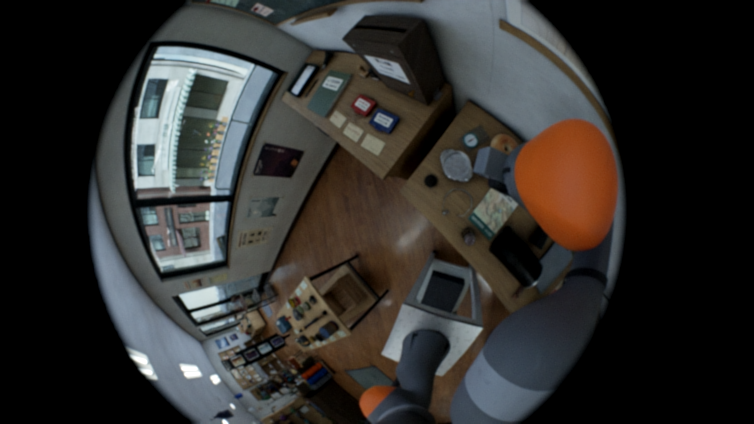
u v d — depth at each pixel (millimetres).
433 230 1328
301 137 1394
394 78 418
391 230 1541
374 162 607
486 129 408
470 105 423
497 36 103
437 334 531
